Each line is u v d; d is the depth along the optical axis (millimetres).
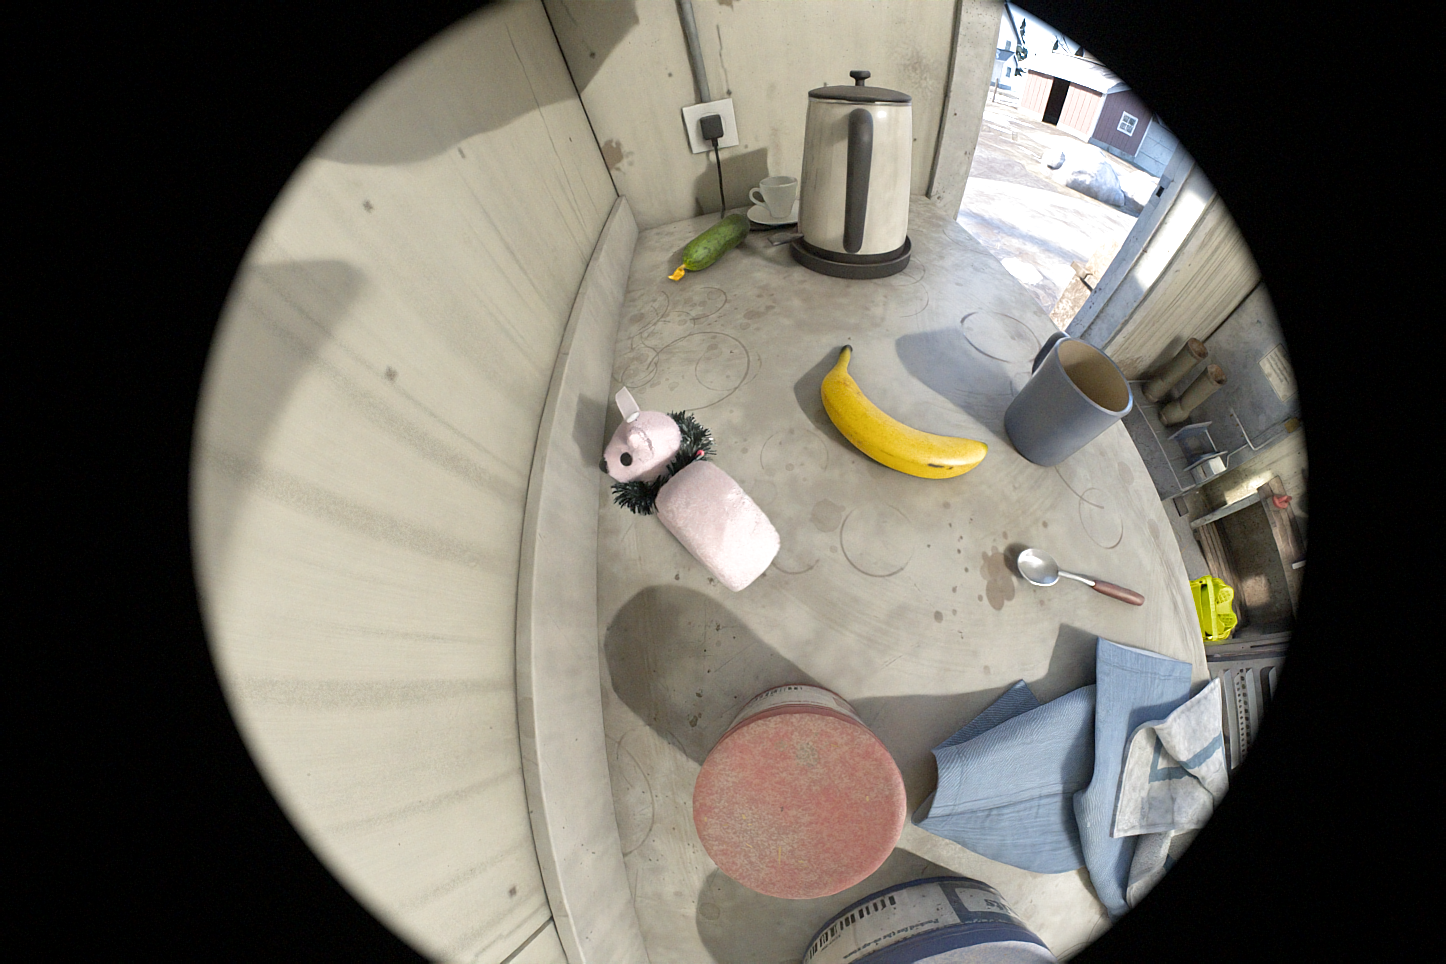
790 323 352
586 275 328
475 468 170
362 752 64
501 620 170
